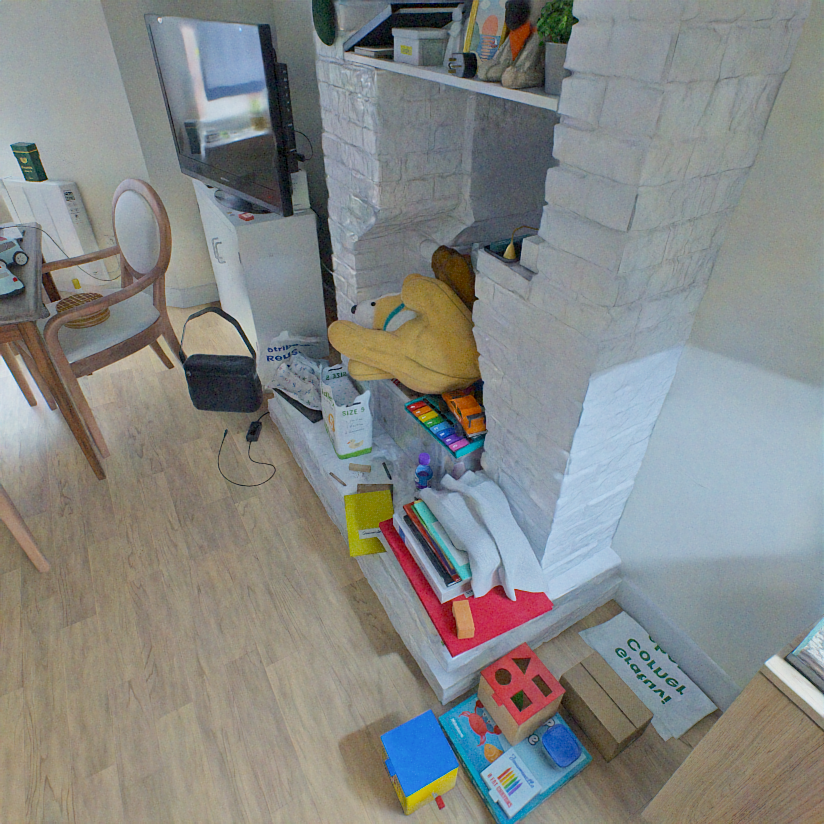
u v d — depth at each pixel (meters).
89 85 2.615
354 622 1.682
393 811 1.299
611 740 1.335
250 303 2.499
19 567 1.824
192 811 1.294
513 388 1.385
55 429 2.385
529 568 1.453
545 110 1.793
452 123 1.705
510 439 1.461
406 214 1.803
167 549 1.889
